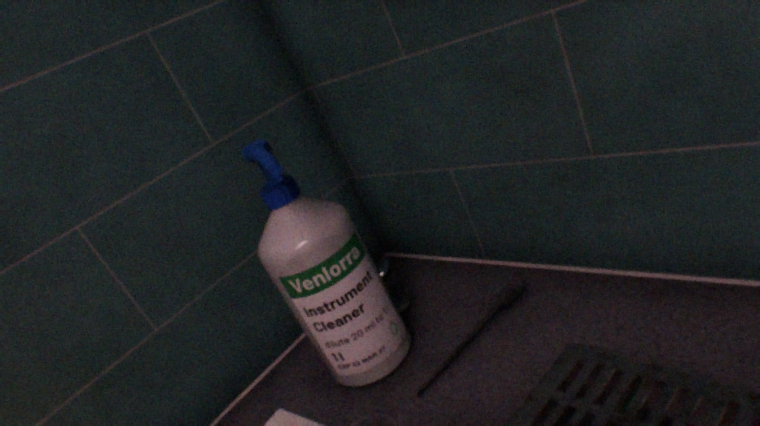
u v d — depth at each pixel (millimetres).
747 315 363
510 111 433
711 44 312
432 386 436
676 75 335
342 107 568
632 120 371
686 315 386
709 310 381
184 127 495
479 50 417
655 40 331
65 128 425
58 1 420
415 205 587
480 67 426
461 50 428
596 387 324
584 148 409
